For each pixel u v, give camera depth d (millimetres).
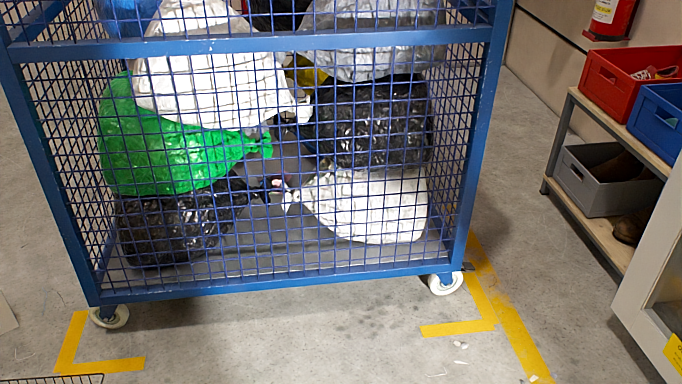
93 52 1181
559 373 1626
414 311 1827
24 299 1864
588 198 2070
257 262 1624
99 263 1731
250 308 1835
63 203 1396
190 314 1812
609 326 1777
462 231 1657
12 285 1920
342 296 1883
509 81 3432
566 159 2212
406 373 1623
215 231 1700
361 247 1650
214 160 1531
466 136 2836
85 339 1723
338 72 1492
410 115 1498
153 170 1463
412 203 1674
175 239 1532
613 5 2254
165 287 1644
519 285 1932
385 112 1502
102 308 1685
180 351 1686
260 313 1817
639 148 1731
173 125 1455
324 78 1887
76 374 1485
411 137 1516
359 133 1522
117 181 1468
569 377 1614
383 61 1437
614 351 1694
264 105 1444
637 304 1595
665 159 1648
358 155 1572
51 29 3656
